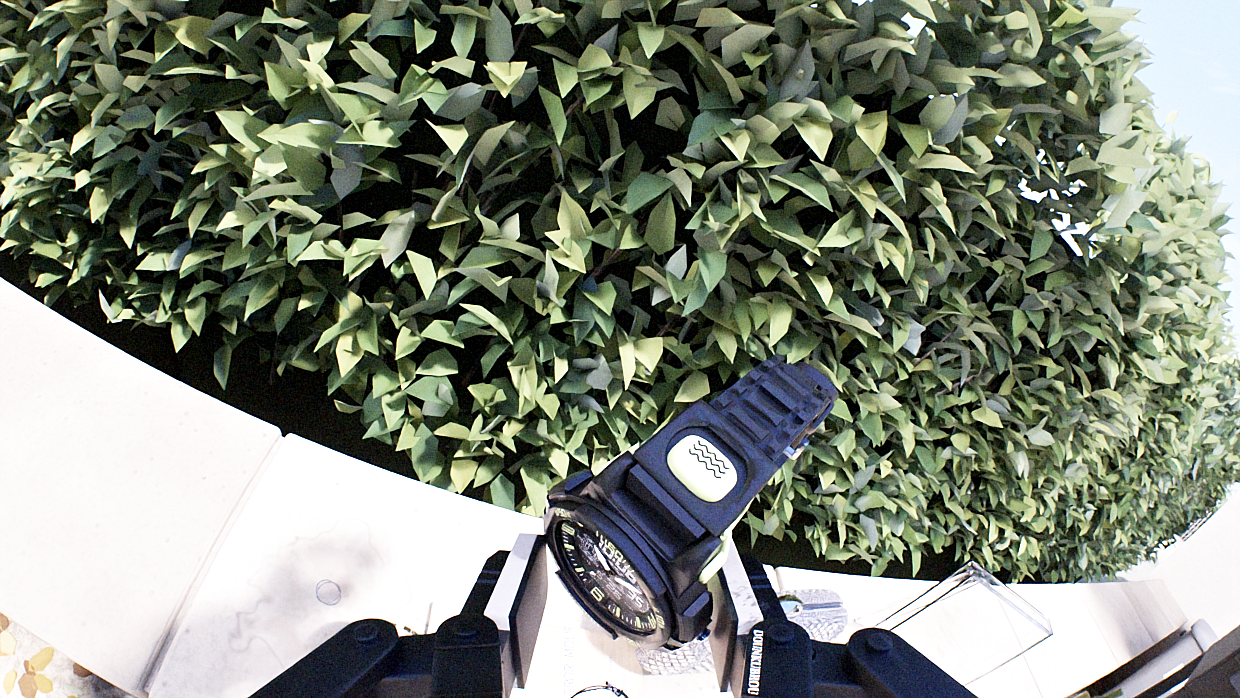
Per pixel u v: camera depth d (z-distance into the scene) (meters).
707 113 0.429
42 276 0.377
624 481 0.098
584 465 0.710
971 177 0.488
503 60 0.423
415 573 0.327
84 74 0.280
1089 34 0.300
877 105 0.532
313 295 0.485
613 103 0.418
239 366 0.719
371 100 0.398
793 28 0.396
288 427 0.807
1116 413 0.646
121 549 0.200
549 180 0.580
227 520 0.274
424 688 0.066
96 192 0.359
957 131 0.409
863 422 0.636
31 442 0.192
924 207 0.509
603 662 0.330
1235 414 0.886
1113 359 0.598
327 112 0.387
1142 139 0.353
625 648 0.348
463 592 0.334
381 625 0.072
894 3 0.395
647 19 0.476
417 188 0.573
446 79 0.500
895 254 0.473
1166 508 1.073
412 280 0.647
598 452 0.636
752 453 0.097
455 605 0.322
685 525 0.088
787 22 0.394
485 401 0.522
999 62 0.404
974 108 0.427
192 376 0.728
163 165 0.466
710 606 0.094
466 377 0.728
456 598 0.327
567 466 0.594
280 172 0.396
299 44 0.343
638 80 0.444
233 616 0.223
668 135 0.555
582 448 0.608
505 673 0.076
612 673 0.324
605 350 0.574
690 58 0.485
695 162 0.496
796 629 0.077
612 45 0.424
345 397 0.766
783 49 0.378
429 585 0.325
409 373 0.526
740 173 0.436
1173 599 1.126
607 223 0.487
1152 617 0.871
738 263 0.635
